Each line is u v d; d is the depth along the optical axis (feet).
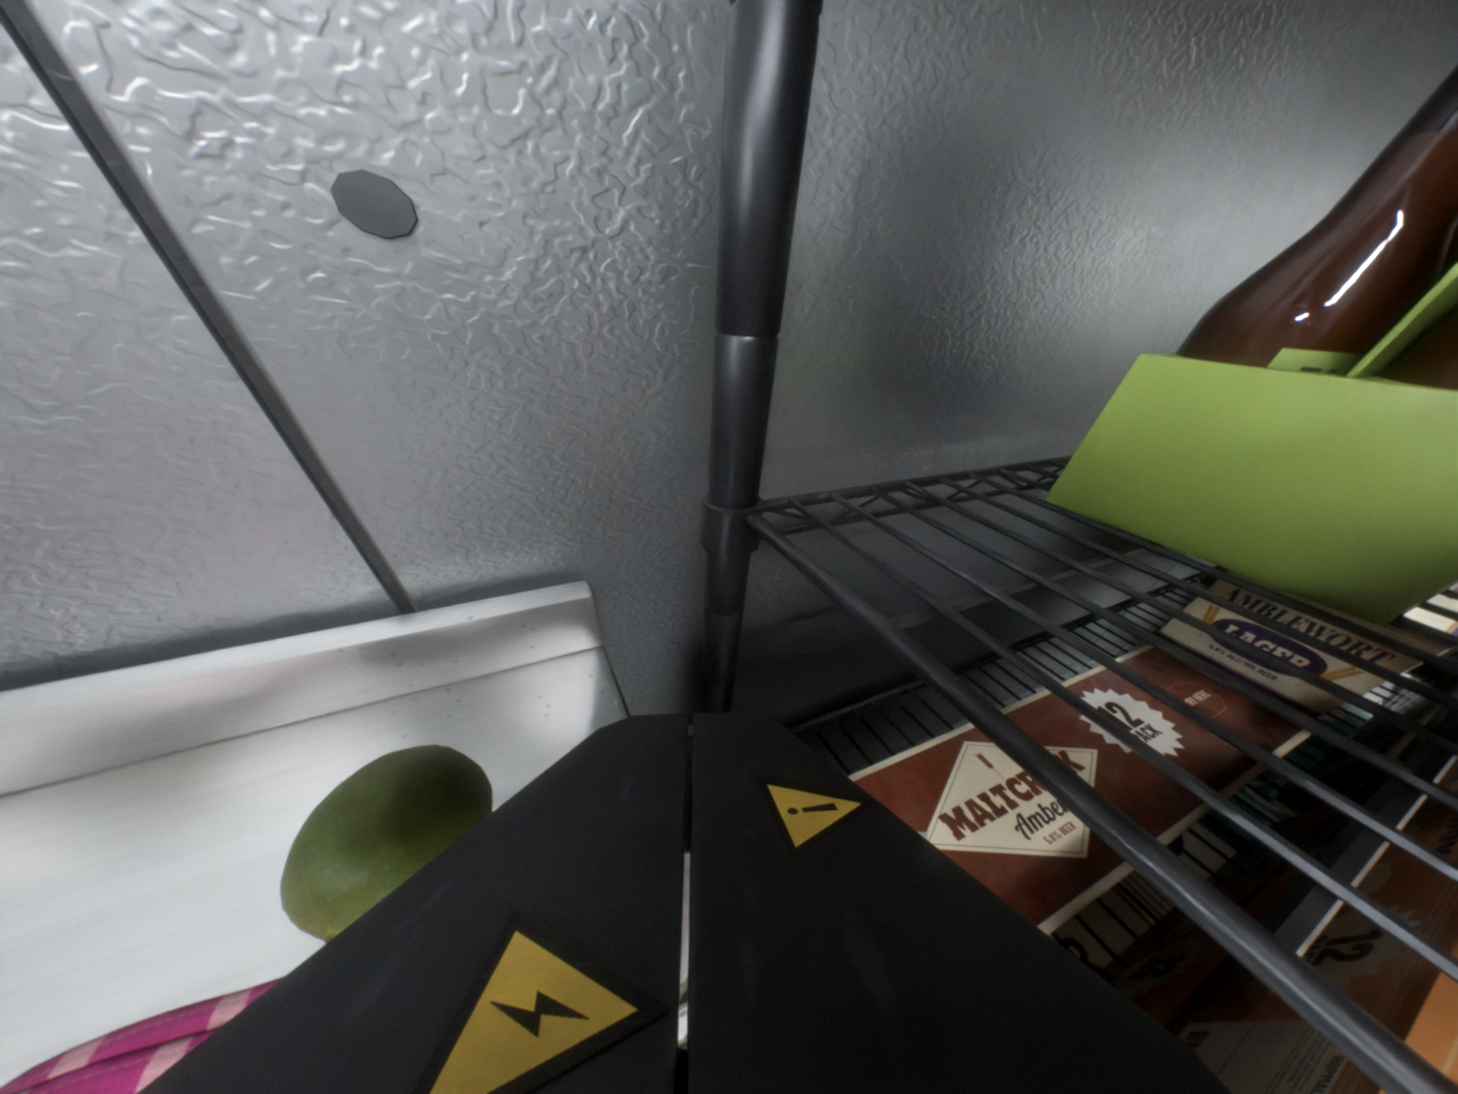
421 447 0.653
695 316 0.691
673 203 0.587
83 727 0.617
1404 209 0.493
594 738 0.245
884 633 0.498
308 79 0.414
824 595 1.390
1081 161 0.788
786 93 0.412
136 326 0.468
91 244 0.424
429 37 0.426
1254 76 0.820
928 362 0.946
